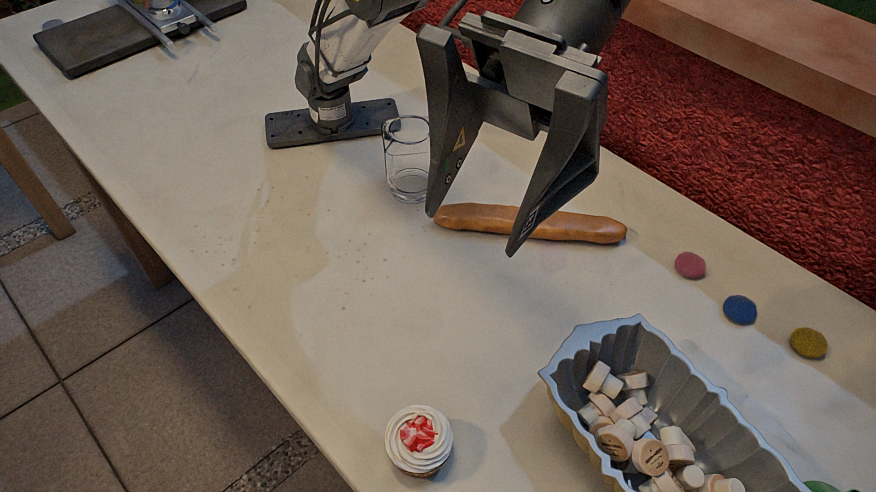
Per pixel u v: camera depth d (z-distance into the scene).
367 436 0.618
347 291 0.732
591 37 0.351
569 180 0.368
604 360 0.641
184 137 0.907
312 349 0.681
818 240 0.751
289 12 1.133
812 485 0.582
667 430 0.572
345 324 0.702
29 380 1.481
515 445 0.613
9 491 1.317
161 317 1.599
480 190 0.842
